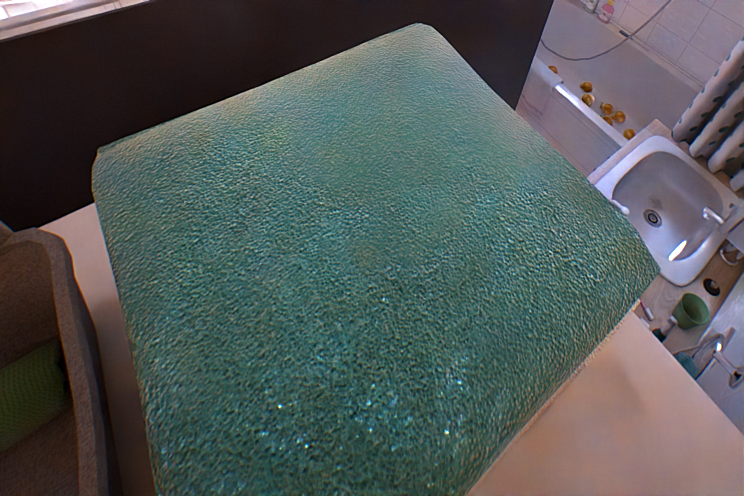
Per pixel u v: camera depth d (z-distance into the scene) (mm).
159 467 244
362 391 270
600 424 390
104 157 371
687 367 931
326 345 285
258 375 271
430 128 426
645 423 395
